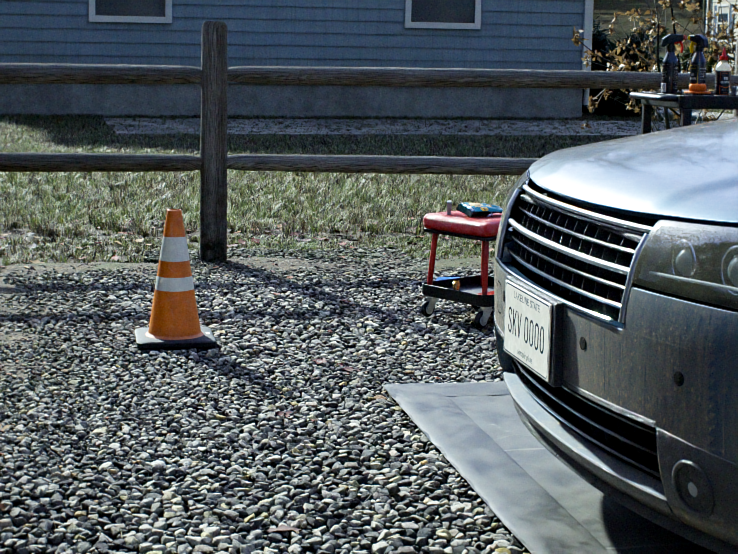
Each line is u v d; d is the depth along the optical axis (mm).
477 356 5096
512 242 3400
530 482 3579
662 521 2645
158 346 5068
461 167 7279
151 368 4788
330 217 8601
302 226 8452
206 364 4870
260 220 8790
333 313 5833
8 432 3982
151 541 3158
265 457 3830
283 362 4927
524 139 16369
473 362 4962
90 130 16056
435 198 10069
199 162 7038
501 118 20251
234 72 7006
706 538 2543
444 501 3448
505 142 16061
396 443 3985
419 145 14543
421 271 6912
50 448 3873
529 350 2994
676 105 5784
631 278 2620
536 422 3109
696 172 2767
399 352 5097
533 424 3165
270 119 18859
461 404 4347
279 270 6857
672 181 2735
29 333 5323
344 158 7176
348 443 3950
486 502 3429
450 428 4066
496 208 5619
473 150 14166
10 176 11175
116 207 9256
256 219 8508
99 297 6062
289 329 5488
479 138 15873
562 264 2930
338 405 4384
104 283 6438
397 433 4044
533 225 3216
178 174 11292
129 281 6518
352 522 3290
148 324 5531
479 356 5103
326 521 3340
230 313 5778
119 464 3716
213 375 4708
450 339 5365
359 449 3896
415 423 4129
